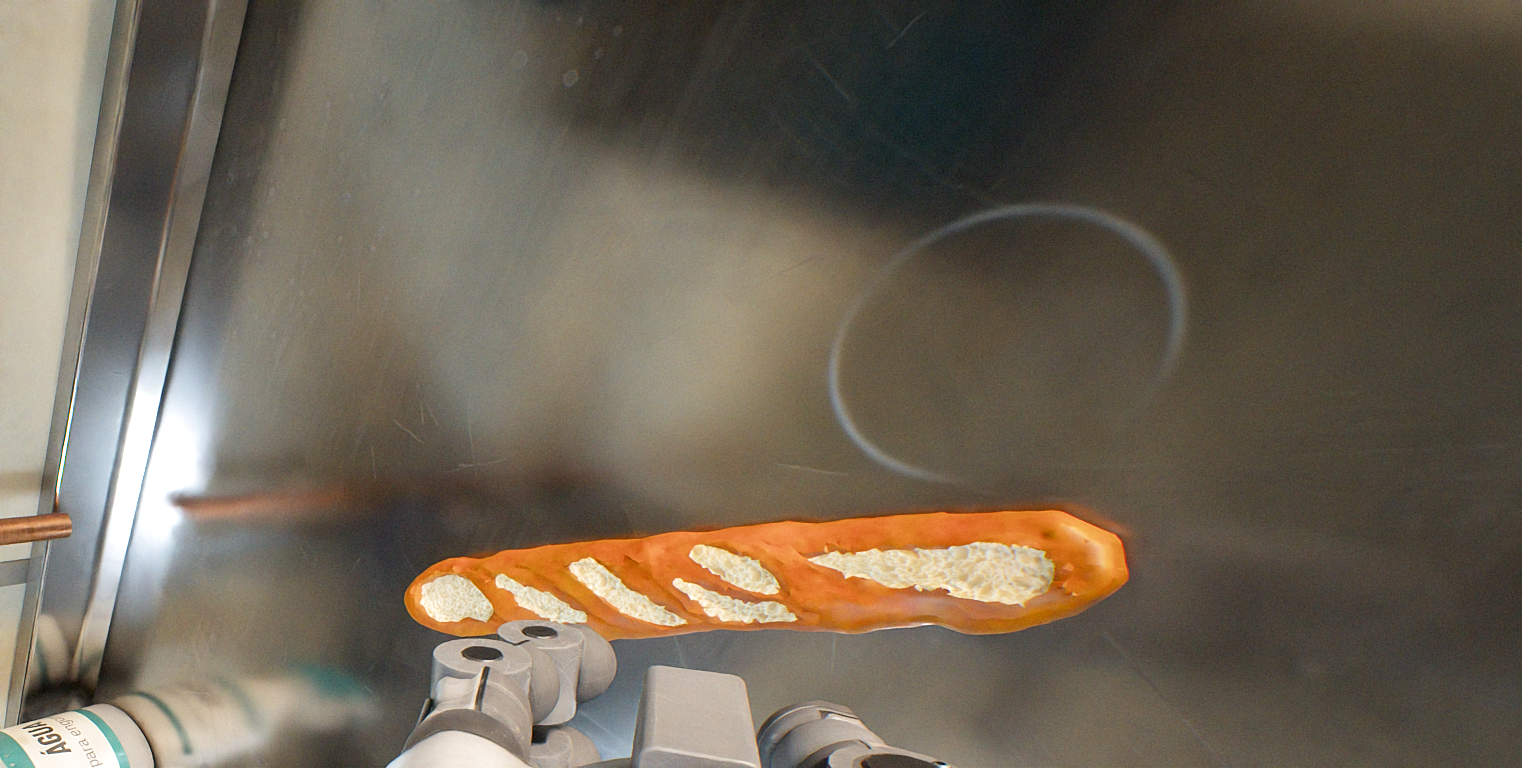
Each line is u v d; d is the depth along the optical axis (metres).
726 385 0.316
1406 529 0.209
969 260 0.260
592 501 0.361
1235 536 0.230
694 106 0.308
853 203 0.279
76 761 0.612
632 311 0.336
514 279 0.370
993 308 0.258
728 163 0.303
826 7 0.275
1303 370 0.217
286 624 0.517
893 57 0.265
